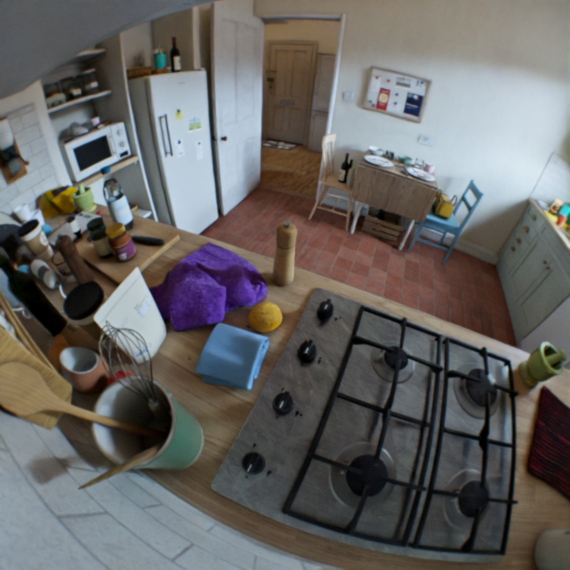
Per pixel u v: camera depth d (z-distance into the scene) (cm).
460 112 155.8
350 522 26.7
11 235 59.2
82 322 37.7
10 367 14.4
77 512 10.4
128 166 153.0
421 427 39.7
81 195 79.5
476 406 41.4
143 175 153.5
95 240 59.2
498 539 21.3
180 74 121.2
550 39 69.9
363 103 189.7
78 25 8.7
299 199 285.9
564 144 117.1
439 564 21.1
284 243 54.4
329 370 48.2
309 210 269.3
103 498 15.5
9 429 12.3
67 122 110.3
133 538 12.1
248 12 148.9
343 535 26.8
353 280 197.0
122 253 61.3
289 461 35.7
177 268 60.4
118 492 19.2
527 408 40.4
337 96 194.2
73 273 53.8
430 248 239.1
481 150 168.0
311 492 32.1
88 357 42.6
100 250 61.8
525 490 27.1
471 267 223.9
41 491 9.2
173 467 28.9
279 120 438.4
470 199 203.3
